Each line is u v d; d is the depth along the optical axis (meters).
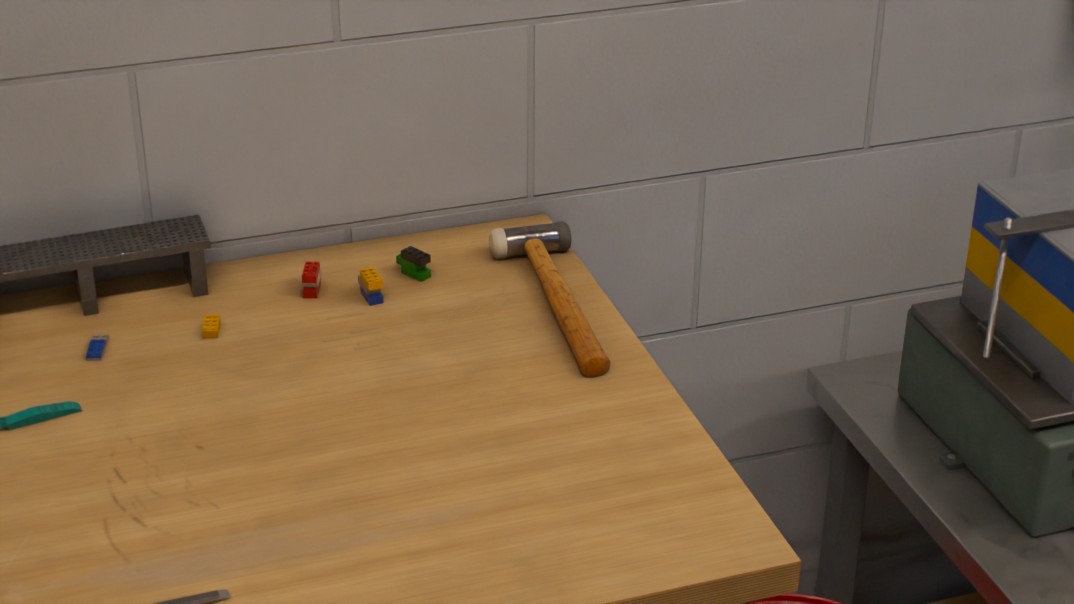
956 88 2.206
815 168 2.196
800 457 2.428
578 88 2.032
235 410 1.725
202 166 1.928
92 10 1.804
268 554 1.529
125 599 1.475
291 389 1.758
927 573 2.627
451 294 1.926
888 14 2.120
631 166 2.107
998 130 2.261
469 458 1.656
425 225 2.055
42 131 1.850
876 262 2.302
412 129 1.989
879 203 2.256
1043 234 1.945
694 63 2.066
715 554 1.532
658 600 1.493
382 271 1.971
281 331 1.856
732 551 1.536
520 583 1.496
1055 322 1.947
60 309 1.894
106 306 1.900
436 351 1.823
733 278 2.239
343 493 1.607
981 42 2.184
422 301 1.913
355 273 1.966
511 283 1.948
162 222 1.927
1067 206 2.004
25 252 1.865
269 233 1.995
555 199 2.095
